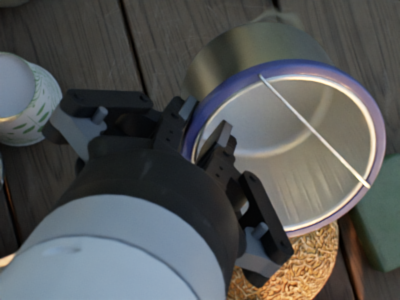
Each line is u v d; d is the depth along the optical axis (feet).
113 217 0.755
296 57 1.312
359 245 2.305
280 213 1.453
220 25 2.300
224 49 1.390
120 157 0.910
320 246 1.857
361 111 1.326
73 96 1.050
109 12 2.257
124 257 0.695
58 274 0.654
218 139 1.259
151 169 0.872
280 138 1.619
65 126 1.055
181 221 0.797
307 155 1.568
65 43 2.232
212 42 1.443
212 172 1.098
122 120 1.191
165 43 2.273
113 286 0.650
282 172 1.566
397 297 2.308
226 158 1.210
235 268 1.791
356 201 1.401
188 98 1.318
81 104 1.047
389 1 2.380
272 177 1.559
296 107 1.581
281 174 1.561
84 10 2.247
